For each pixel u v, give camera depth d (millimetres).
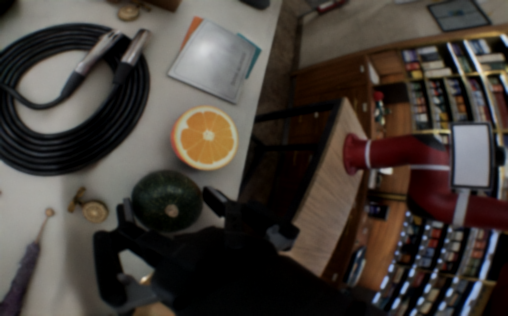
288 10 1912
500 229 174
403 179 1176
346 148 654
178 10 173
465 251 487
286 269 67
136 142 166
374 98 1155
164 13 162
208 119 178
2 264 53
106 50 117
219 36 214
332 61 1474
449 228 613
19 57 64
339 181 643
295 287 56
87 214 125
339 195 651
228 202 156
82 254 119
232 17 229
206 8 198
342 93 1351
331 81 1455
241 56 240
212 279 77
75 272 108
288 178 1587
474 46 524
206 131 177
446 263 556
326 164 571
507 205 174
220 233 115
